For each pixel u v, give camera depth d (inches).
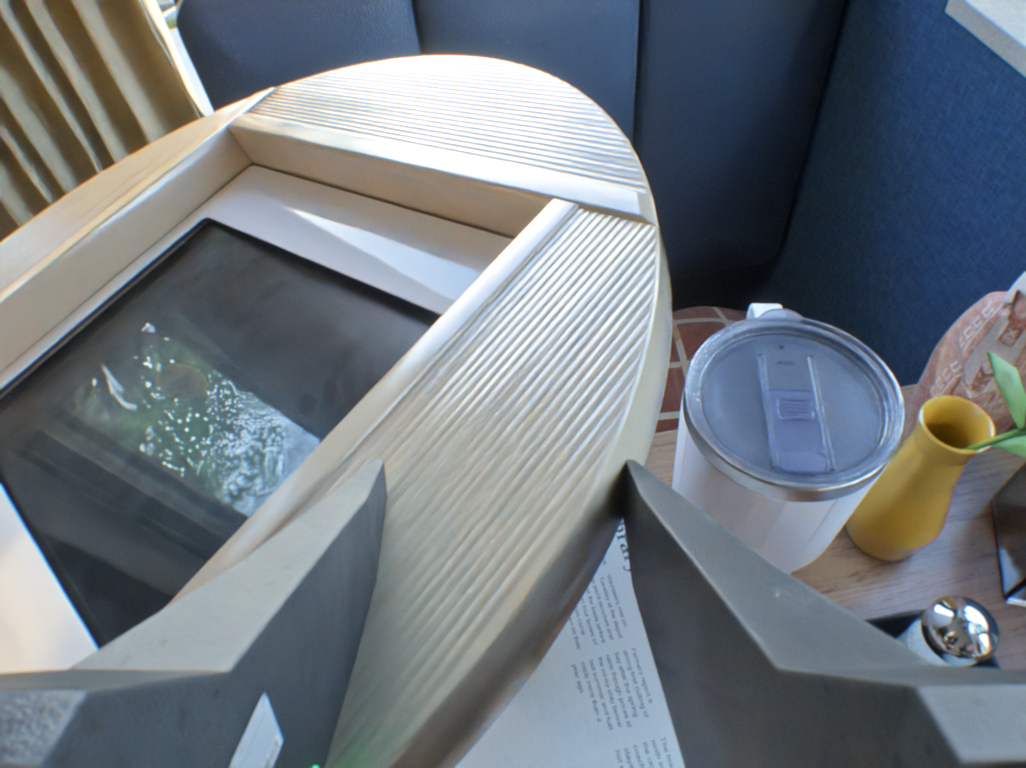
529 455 4.79
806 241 37.48
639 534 4.38
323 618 3.67
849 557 19.21
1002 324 16.05
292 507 5.15
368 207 9.03
